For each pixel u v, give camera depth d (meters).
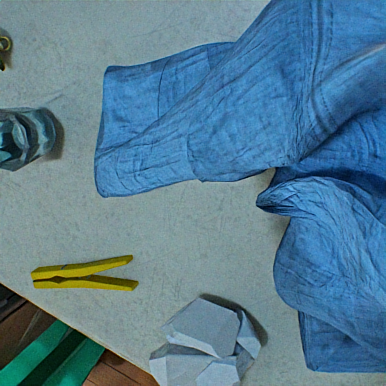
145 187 0.288
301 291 0.258
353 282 0.247
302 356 0.329
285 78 0.233
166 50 0.305
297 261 0.264
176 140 0.266
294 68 0.234
